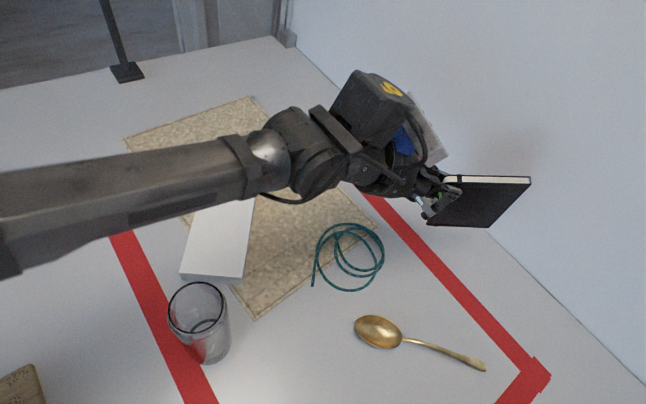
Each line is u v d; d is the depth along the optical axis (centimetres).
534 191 62.1
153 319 51.9
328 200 70.6
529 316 64.4
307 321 56.1
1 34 197.4
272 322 55.0
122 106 75.3
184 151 24.3
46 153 64.9
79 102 73.6
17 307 49.5
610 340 62.4
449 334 59.4
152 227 60.4
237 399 48.1
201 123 76.2
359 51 82.0
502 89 59.1
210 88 84.0
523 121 58.5
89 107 73.3
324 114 32.5
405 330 58.4
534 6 50.4
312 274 60.0
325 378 51.8
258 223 64.4
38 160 63.7
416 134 33.5
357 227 67.4
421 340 57.9
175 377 48.2
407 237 69.5
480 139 66.3
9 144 64.5
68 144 67.0
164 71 84.4
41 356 46.7
